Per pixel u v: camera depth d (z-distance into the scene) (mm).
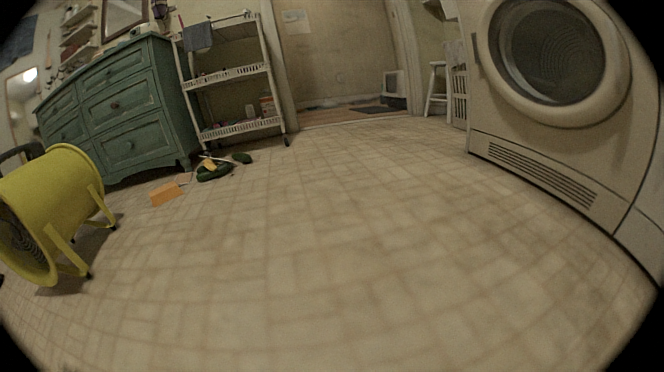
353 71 2398
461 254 311
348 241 396
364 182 602
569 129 269
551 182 363
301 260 366
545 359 79
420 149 787
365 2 1832
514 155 479
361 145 912
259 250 401
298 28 1973
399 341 197
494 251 294
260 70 827
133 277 329
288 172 743
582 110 196
